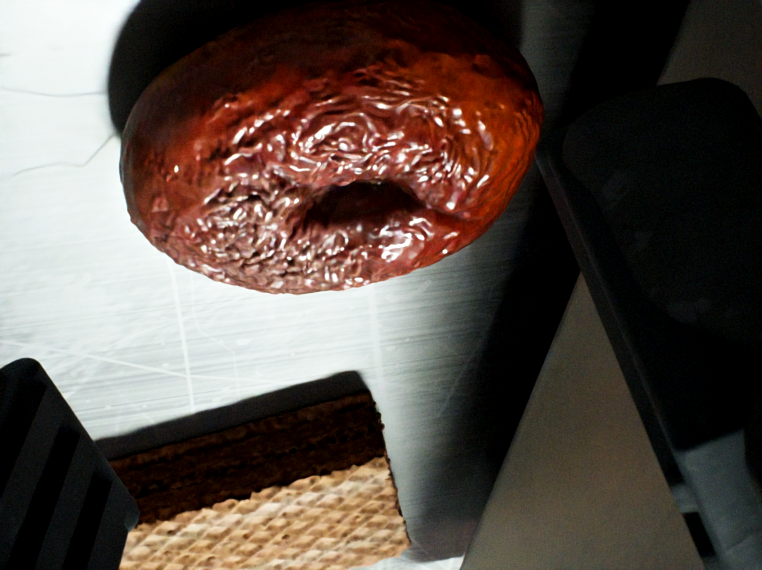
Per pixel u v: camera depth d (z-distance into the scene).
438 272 0.149
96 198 0.125
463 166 0.112
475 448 0.188
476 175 0.114
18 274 0.131
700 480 0.054
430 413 0.176
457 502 0.202
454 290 0.153
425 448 0.184
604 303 0.068
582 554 0.140
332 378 0.162
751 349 0.056
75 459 0.090
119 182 0.124
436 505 0.201
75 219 0.126
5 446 0.083
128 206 0.114
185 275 0.138
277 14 0.106
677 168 0.071
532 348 0.169
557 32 0.122
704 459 0.054
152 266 0.135
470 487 0.199
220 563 0.174
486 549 0.174
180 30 0.110
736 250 0.062
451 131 0.110
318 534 0.174
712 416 0.054
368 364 0.162
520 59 0.114
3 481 0.081
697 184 0.069
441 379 0.169
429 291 0.152
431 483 0.194
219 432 0.165
